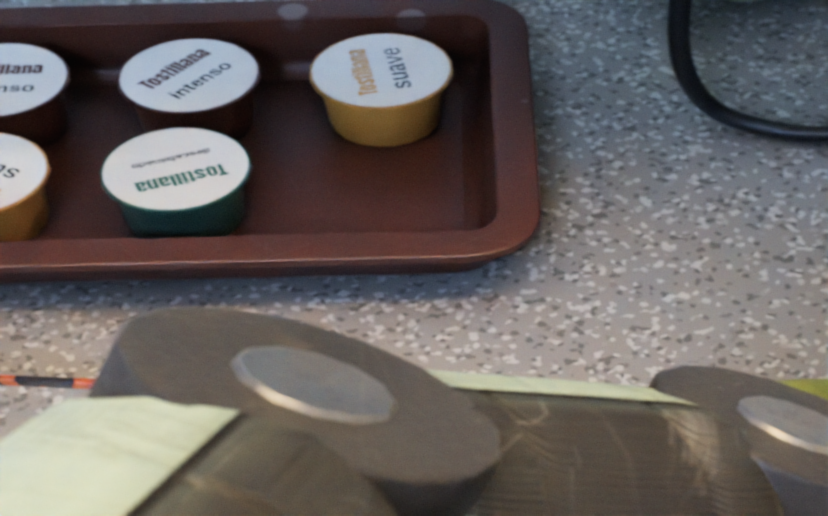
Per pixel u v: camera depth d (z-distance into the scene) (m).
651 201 0.634
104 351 0.593
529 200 0.595
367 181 0.642
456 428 0.113
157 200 0.602
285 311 0.603
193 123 0.643
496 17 0.667
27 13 0.680
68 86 0.687
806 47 0.692
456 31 0.676
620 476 0.120
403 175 0.643
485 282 0.609
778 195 0.634
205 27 0.675
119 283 0.615
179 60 0.655
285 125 0.666
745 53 0.691
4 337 0.599
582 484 0.117
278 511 0.093
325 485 0.098
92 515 0.086
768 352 0.581
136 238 0.590
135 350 0.108
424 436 0.110
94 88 0.686
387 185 0.640
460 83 0.679
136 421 0.099
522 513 0.113
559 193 0.639
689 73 0.637
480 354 0.585
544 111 0.671
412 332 0.594
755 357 0.580
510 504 0.113
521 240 0.583
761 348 0.582
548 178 0.645
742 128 0.653
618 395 0.130
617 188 0.640
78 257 0.585
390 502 0.104
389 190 0.638
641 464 0.121
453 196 0.634
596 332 0.590
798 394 0.146
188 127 0.644
